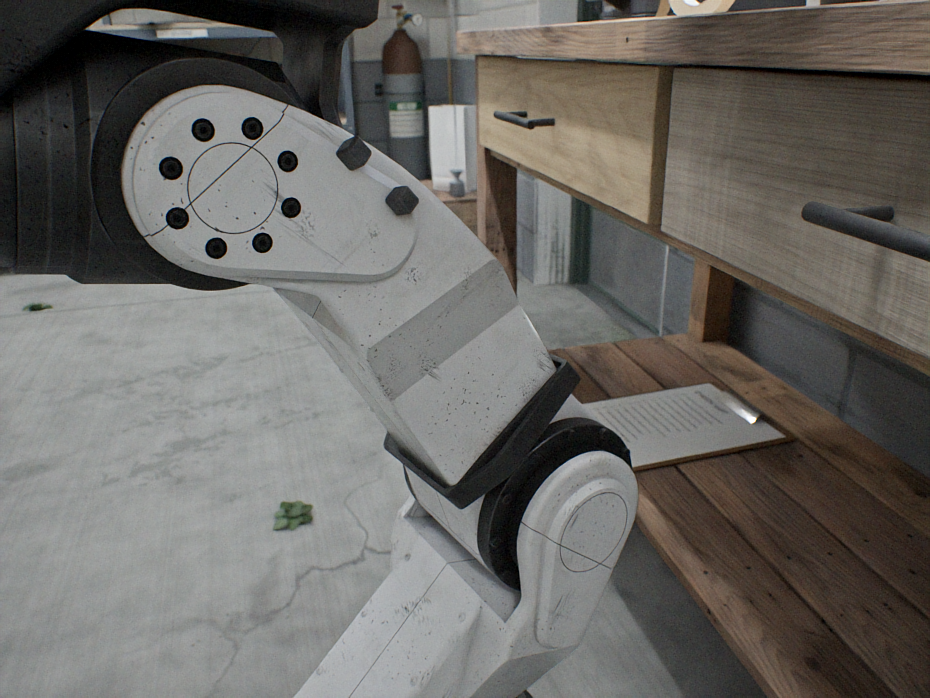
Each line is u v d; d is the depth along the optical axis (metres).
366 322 0.398
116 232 0.335
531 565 0.520
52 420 1.908
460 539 0.568
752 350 1.501
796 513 0.984
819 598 0.835
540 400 0.513
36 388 2.091
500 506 0.518
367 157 0.350
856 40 0.396
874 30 0.383
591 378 1.403
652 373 1.404
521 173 2.863
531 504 0.511
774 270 0.519
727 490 1.038
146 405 1.975
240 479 1.627
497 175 1.300
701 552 0.915
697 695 1.065
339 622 1.217
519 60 1.009
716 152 0.572
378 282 0.394
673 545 0.929
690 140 0.607
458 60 3.640
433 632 0.573
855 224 0.383
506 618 0.546
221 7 0.432
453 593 0.583
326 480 1.615
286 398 1.994
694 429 1.191
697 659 1.127
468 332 0.466
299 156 0.340
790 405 1.270
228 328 2.500
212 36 3.116
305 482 1.610
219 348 2.336
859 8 0.391
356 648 0.610
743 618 0.810
